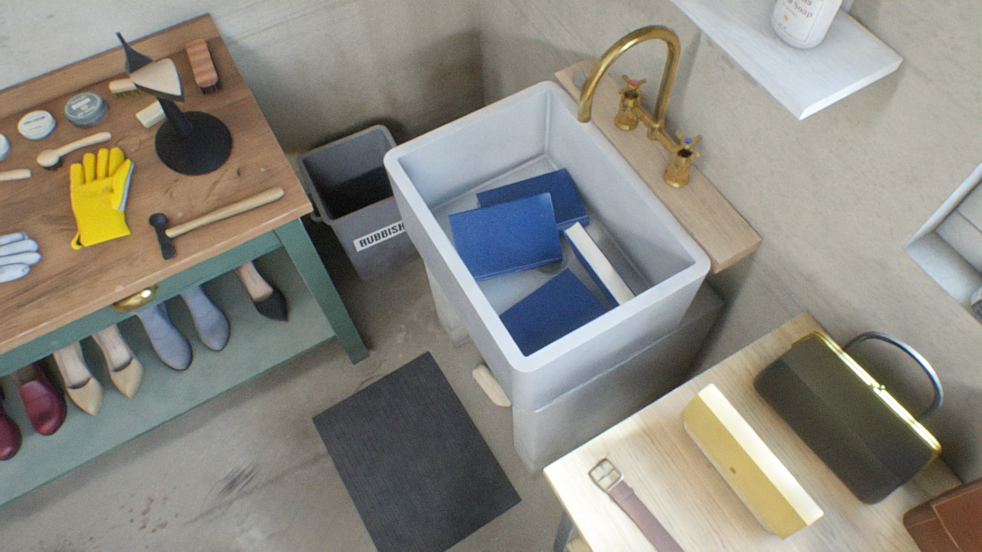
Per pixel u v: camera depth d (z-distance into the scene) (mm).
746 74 1166
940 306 1022
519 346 1449
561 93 1553
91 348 1989
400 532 1935
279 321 2018
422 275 2360
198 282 1521
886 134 965
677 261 1393
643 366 1627
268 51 1840
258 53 1829
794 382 1130
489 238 1534
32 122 1545
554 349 1240
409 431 2080
